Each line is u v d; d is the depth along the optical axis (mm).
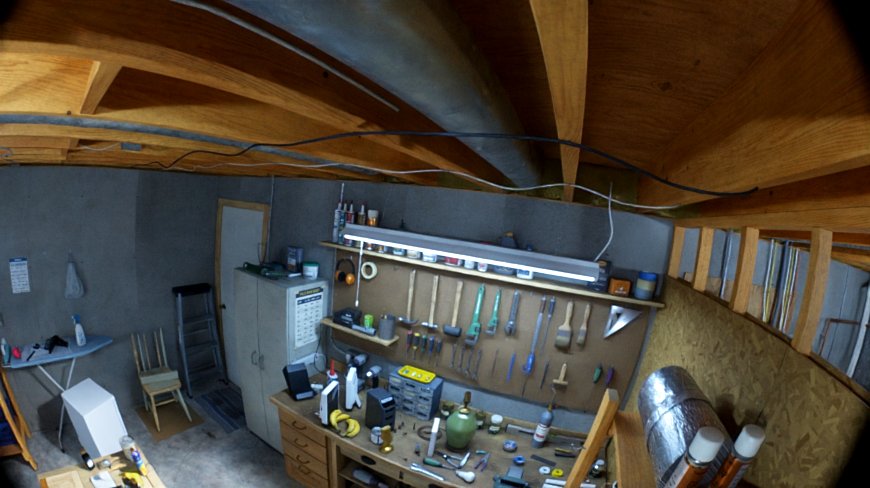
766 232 989
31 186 1013
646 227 1481
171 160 1488
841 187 231
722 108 467
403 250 1982
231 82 342
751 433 268
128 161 1461
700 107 578
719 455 337
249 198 2739
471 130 580
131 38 190
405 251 2082
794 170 223
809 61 119
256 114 798
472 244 1410
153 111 511
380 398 1676
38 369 1016
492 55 664
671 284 1298
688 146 727
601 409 829
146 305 2301
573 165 674
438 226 1982
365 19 237
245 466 1961
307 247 2434
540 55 615
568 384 1660
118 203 1934
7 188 746
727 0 201
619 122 905
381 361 2204
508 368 1810
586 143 1265
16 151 482
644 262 1493
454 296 1933
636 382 1482
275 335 2058
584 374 1621
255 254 2745
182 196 2591
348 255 2238
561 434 1673
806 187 403
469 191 1892
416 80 366
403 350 2096
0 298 691
